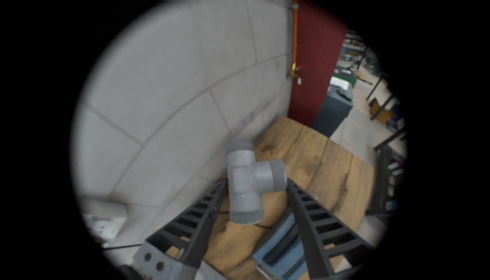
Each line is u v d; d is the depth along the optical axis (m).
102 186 0.090
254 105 0.341
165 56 0.091
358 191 0.218
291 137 0.444
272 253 0.175
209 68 0.157
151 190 0.201
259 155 0.443
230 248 0.266
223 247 0.272
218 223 0.330
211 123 0.252
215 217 0.061
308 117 0.572
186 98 0.166
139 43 0.053
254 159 0.096
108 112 0.070
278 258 0.163
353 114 1.216
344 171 0.281
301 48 0.271
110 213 0.093
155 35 0.059
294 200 0.058
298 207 0.050
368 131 0.942
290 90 0.506
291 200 0.064
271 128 0.506
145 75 0.088
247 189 0.076
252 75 0.246
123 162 0.120
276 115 0.546
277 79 0.345
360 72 1.976
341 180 0.271
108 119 0.074
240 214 0.070
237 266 0.221
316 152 0.368
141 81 0.089
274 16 0.131
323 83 0.332
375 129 0.887
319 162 0.344
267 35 0.173
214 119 0.251
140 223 0.203
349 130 1.106
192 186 0.333
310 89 0.416
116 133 0.093
